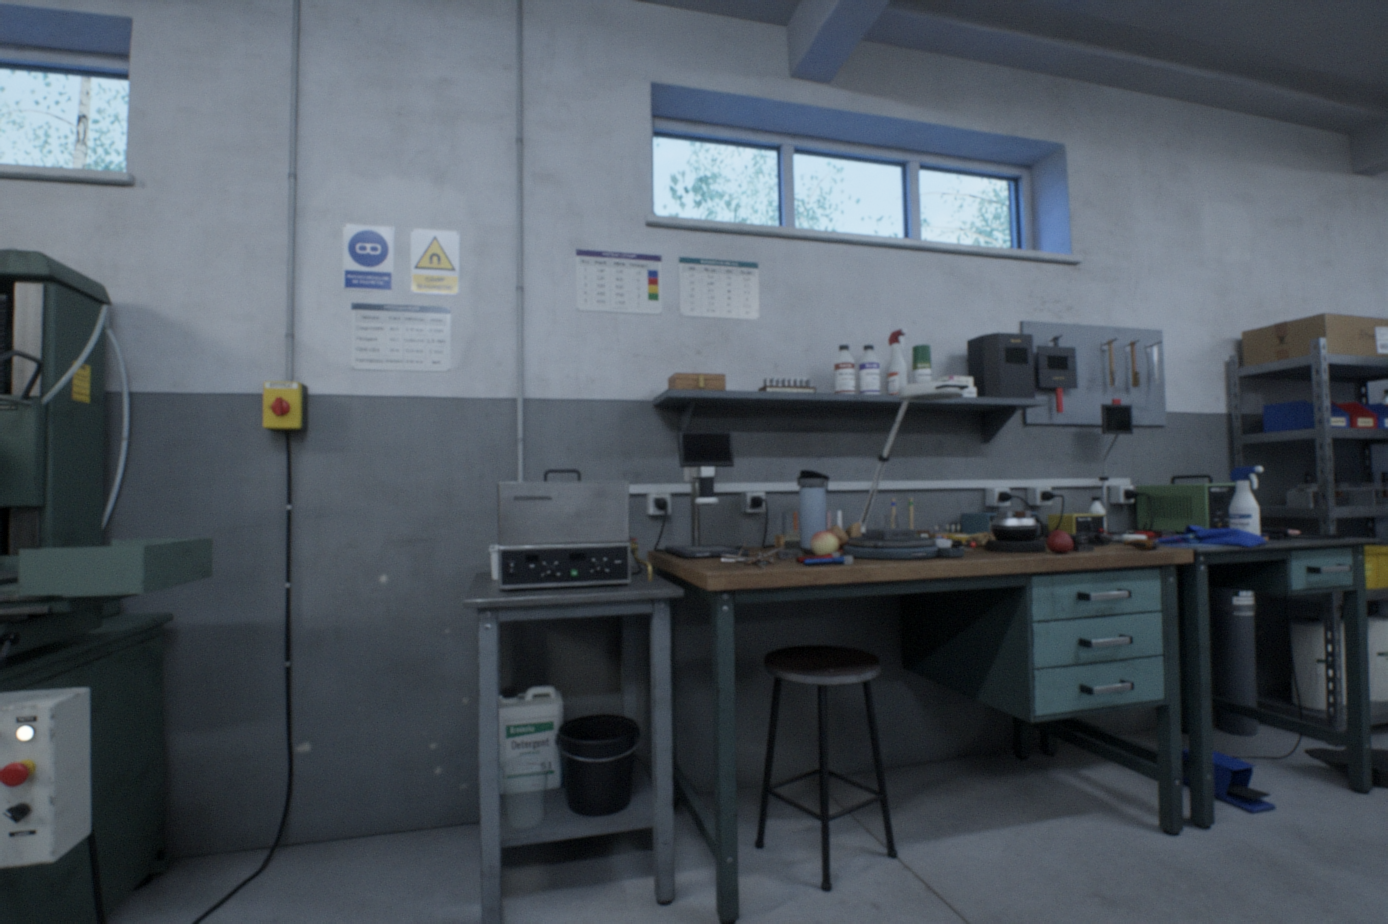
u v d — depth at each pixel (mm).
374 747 2045
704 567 1714
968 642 2067
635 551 1803
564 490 1715
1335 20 2608
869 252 2543
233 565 1968
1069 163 2803
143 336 1931
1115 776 2360
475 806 2112
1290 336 2759
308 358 2041
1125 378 2812
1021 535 1972
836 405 2371
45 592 1189
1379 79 2982
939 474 2582
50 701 1112
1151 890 1676
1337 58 2840
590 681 2218
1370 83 3011
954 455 2602
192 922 1588
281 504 2007
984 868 1804
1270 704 2790
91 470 1773
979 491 2625
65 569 1199
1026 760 2526
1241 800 2105
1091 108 2846
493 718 1581
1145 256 2887
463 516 2138
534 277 2223
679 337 2341
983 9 2505
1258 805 2067
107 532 1889
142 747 1740
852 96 2552
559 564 1703
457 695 2112
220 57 2008
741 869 1829
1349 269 3221
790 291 2454
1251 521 2098
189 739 1920
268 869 1847
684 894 1717
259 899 1704
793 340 2449
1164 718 1957
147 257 1940
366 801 2033
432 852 1938
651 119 2554
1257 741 2637
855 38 2287
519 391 2177
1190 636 2006
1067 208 2803
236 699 1956
